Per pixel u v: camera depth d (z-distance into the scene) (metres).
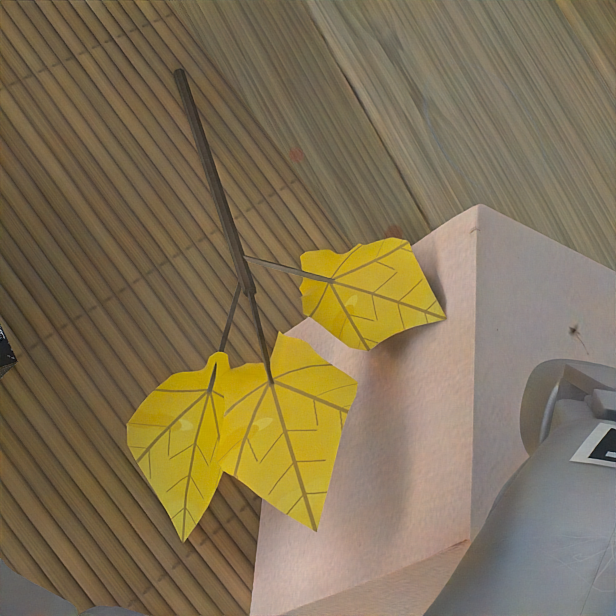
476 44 0.516
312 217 0.418
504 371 0.302
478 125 0.494
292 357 0.315
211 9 0.437
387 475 0.311
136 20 0.410
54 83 0.380
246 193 0.406
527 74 0.528
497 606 0.130
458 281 0.316
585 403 0.222
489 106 0.503
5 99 0.368
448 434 0.295
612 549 0.135
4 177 0.356
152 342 0.362
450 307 0.314
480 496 0.281
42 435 0.330
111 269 0.365
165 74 0.407
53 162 0.368
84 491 0.330
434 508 0.289
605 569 0.132
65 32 0.391
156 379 0.358
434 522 0.287
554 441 0.166
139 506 0.338
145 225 0.378
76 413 0.339
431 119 0.479
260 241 0.401
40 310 0.346
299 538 0.335
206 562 0.342
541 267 0.326
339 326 0.322
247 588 0.346
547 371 0.254
